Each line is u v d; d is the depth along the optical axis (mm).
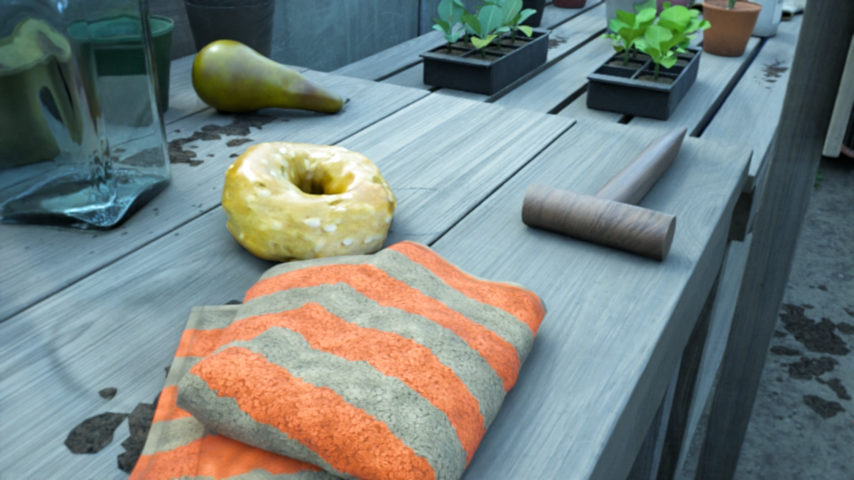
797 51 638
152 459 301
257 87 665
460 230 499
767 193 697
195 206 524
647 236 456
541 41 1133
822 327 1849
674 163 607
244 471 285
